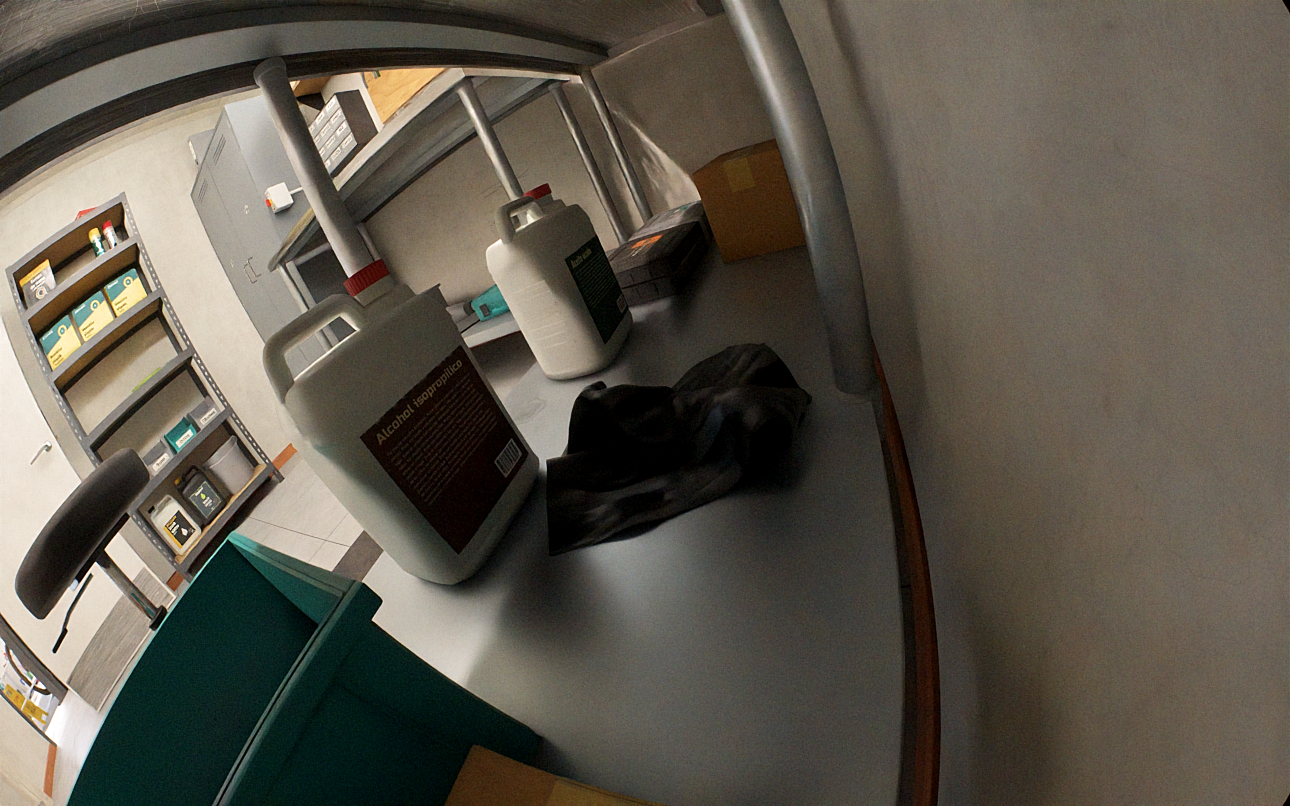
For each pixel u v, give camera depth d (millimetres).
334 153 1473
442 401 361
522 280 576
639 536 346
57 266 719
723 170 751
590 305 611
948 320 216
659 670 240
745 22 219
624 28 963
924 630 305
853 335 335
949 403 244
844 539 264
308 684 108
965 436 213
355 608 136
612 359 661
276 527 1304
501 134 1421
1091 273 65
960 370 208
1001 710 119
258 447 1693
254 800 67
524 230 545
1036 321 104
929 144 160
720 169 751
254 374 1963
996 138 93
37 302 550
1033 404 115
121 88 132
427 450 341
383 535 341
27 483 523
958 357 209
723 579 280
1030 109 66
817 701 185
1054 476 100
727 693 211
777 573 266
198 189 1436
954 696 204
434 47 569
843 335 339
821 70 382
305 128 376
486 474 396
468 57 738
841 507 286
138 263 1210
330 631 124
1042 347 102
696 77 1133
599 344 628
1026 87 63
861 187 416
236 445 1654
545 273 563
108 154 886
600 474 418
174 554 1323
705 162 1305
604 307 647
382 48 511
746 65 1064
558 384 676
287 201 1437
